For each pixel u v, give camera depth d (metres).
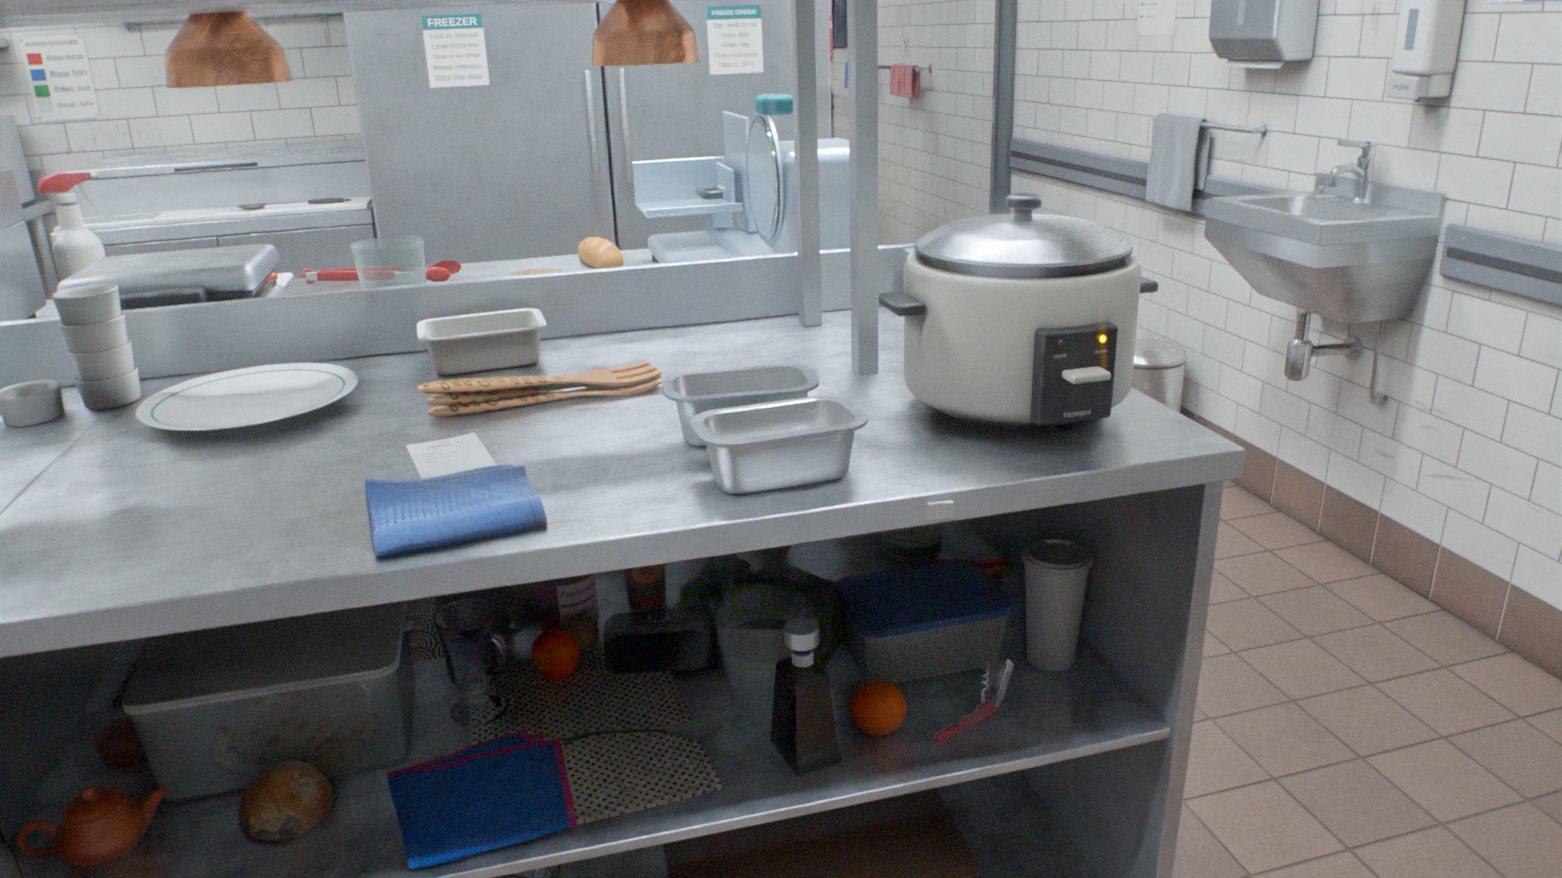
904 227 5.789
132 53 3.530
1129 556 1.376
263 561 0.974
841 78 6.522
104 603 0.906
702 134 3.391
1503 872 1.749
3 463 1.231
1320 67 2.725
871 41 1.298
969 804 1.723
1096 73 3.760
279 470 1.185
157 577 0.950
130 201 3.242
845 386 1.403
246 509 1.086
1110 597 1.436
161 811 1.228
